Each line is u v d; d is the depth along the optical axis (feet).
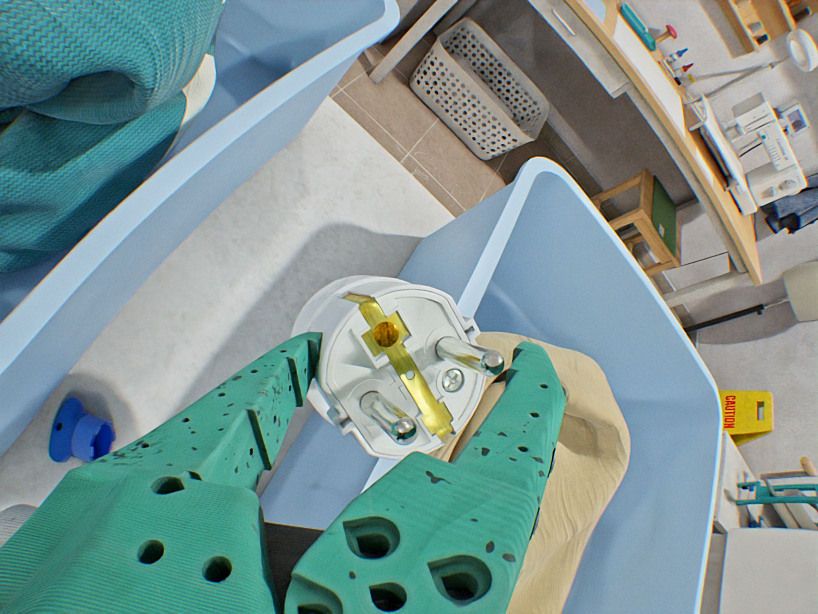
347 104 4.767
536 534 0.754
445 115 5.519
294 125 0.875
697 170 4.104
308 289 0.944
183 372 0.749
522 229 1.065
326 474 0.614
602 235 0.973
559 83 6.259
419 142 5.260
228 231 0.872
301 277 0.942
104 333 0.681
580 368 0.914
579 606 1.061
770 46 4.391
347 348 0.365
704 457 1.094
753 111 3.947
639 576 0.996
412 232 1.160
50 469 0.565
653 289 1.037
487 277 0.680
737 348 7.193
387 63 4.858
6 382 0.368
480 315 1.194
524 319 1.288
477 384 0.412
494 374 0.325
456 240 0.911
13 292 0.584
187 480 0.164
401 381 0.384
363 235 1.067
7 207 0.471
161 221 0.552
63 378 0.599
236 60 0.968
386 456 0.383
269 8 0.869
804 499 3.686
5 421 0.440
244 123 0.510
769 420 5.137
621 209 7.391
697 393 1.190
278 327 0.881
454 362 0.368
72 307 0.436
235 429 0.256
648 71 4.073
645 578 0.979
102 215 0.597
